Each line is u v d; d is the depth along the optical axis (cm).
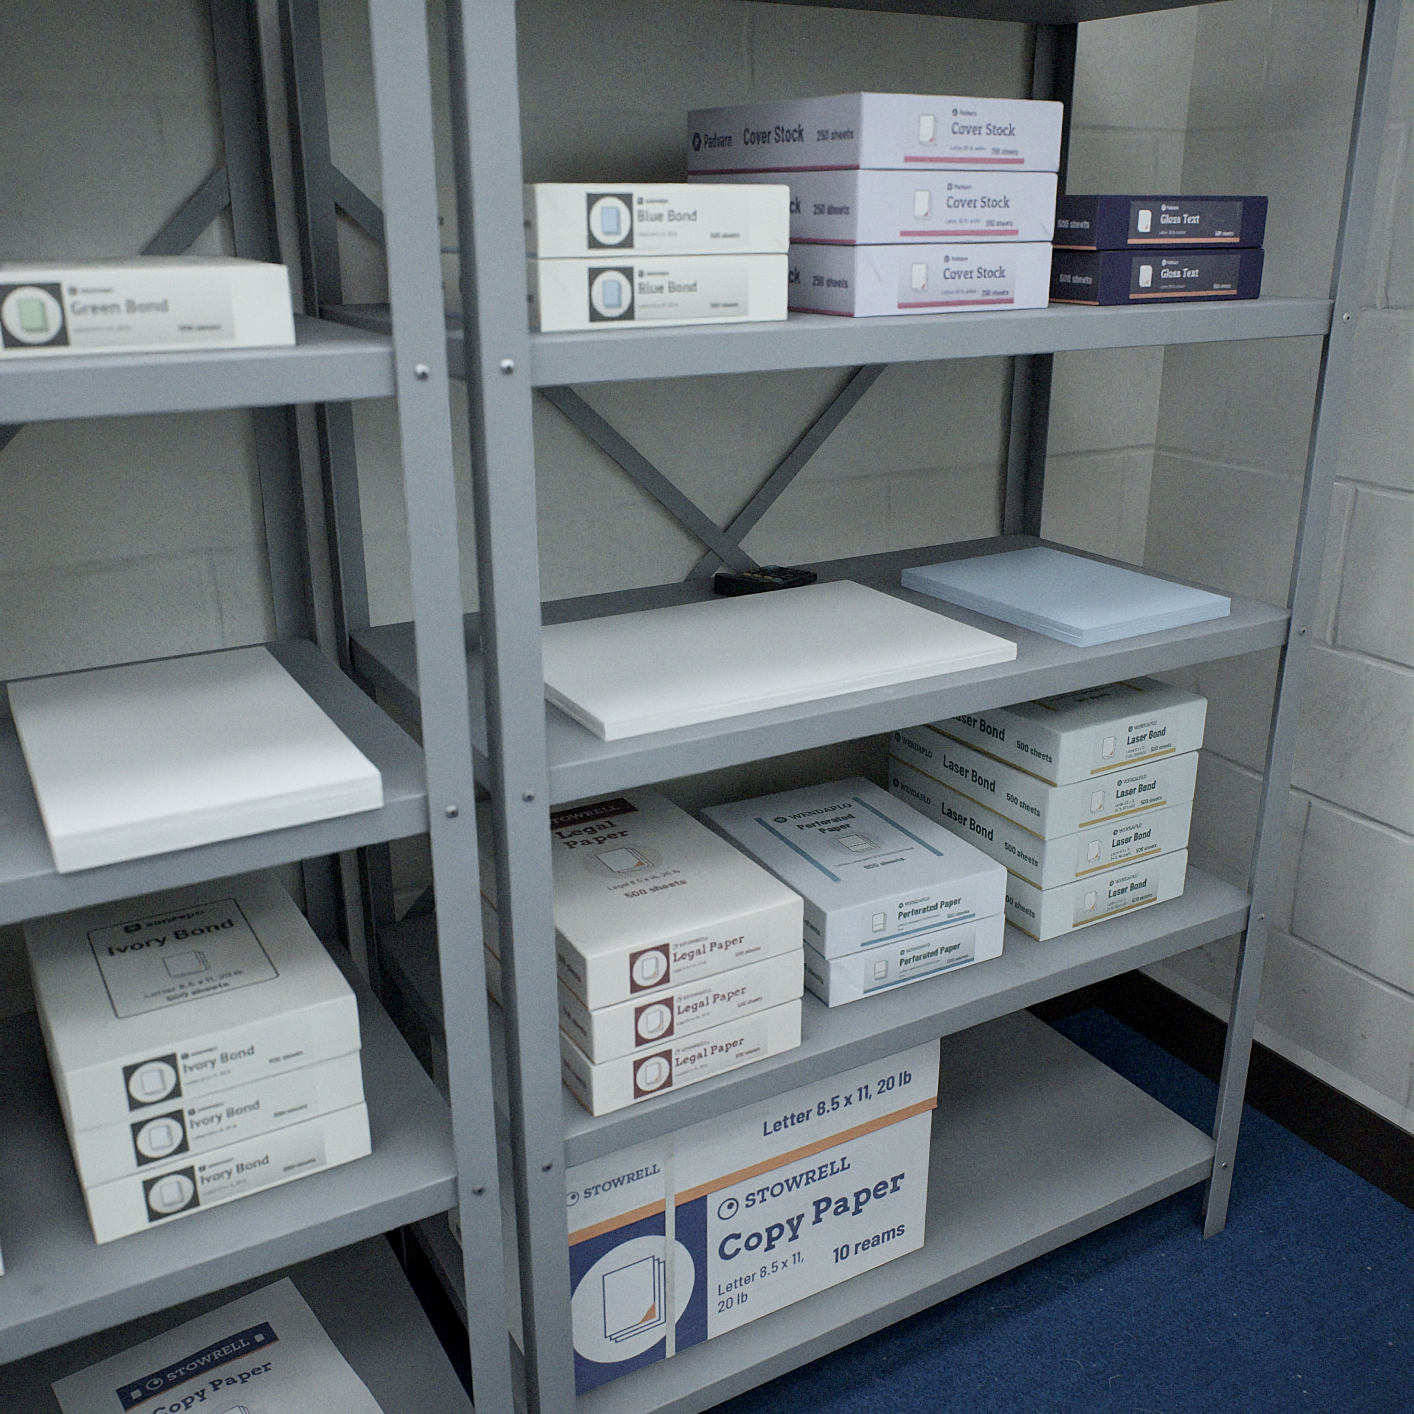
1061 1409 149.6
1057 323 120.9
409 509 96.4
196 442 133.0
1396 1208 179.3
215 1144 110.1
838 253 117.3
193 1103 108.1
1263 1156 189.3
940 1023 139.3
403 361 93.2
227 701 115.5
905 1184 151.2
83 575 131.4
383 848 153.3
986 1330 160.2
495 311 95.3
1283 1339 158.7
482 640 105.4
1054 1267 169.7
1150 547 199.8
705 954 123.8
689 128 133.7
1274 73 169.6
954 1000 140.6
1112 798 150.4
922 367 172.4
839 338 110.4
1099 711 149.9
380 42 86.8
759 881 131.0
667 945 121.4
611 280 105.3
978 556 173.1
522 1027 113.6
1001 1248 155.7
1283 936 190.6
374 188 134.3
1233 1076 166.7
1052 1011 219.7
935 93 162.1
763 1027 129.6
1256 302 135.5
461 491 147.5
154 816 93.8
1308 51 165.2
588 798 149.3
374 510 143.5
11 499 126.5
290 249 132.2
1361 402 167.0
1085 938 152.3
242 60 124.2
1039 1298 164.9
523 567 101.9
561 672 125.8
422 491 96.5
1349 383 167.9
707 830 141.7
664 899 127.6
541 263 102.4
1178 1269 169.3
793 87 153.0
